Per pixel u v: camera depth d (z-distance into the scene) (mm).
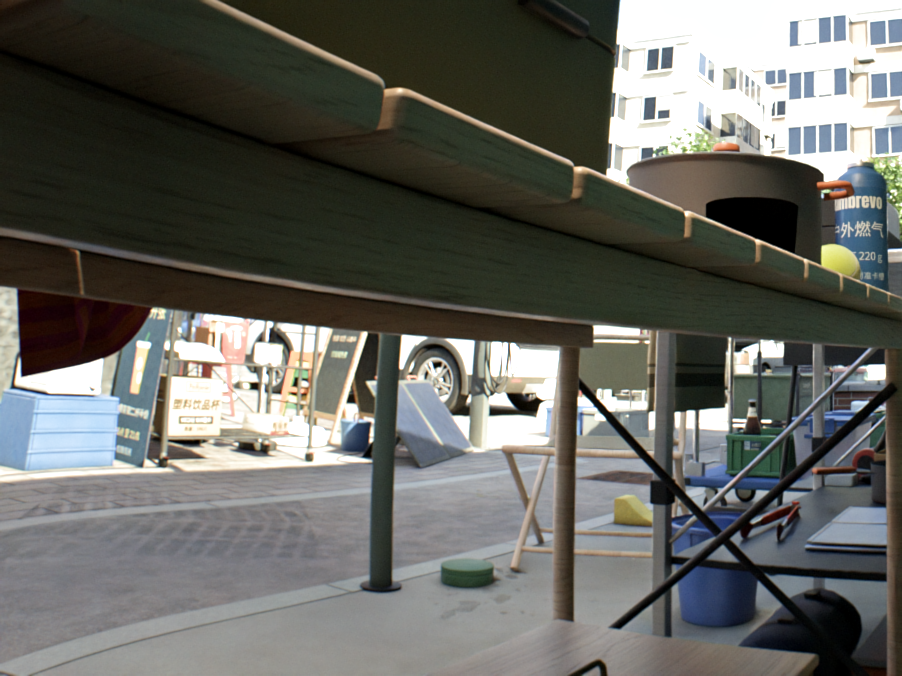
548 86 340
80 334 530
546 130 336
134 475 2684
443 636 1532
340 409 4690
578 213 296
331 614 1558
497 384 5231
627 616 1035
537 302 313
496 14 313
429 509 2919
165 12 136
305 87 171
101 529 1875
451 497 3225
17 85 132
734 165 720
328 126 186
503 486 3631
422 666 1346
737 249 423
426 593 1829
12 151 130
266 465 3459
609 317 365
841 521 1470
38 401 2529
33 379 2607
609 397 13090
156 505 2271
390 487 1894
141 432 2928
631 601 1928
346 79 183
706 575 1774
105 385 3144
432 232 259
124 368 3103
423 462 4031
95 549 1692
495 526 2726
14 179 130
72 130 143
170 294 584
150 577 1562
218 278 635
